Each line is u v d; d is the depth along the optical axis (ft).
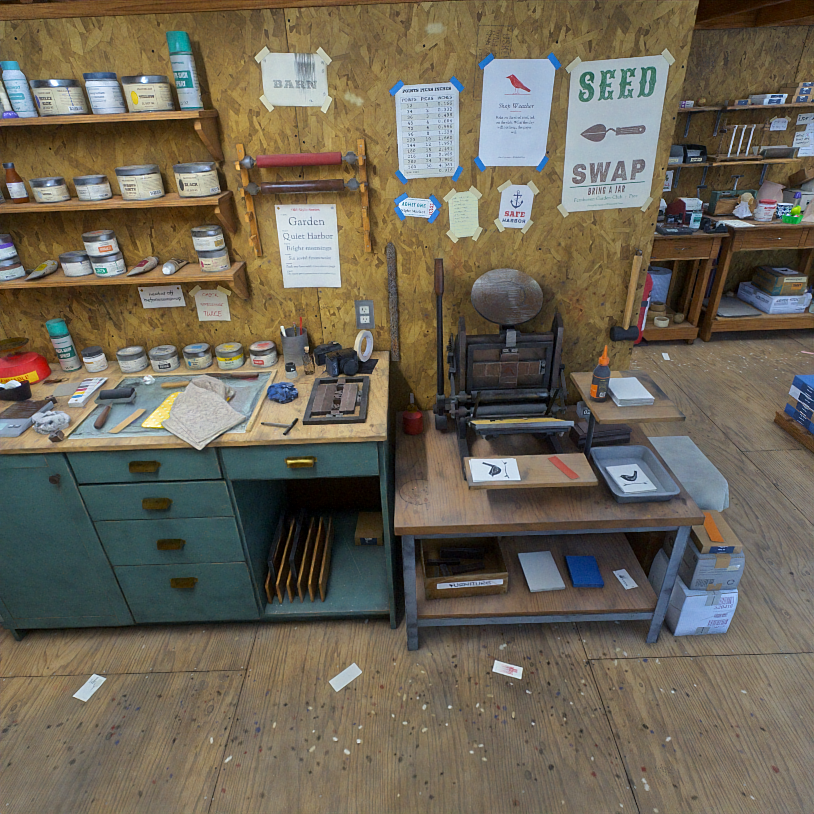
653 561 6.880
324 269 6.379
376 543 7.441
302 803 5.062
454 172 5.864
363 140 5.646
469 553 6.799
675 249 12.473
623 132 5.683
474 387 6.330
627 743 5.420
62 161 5.782
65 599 6.296
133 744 5.591
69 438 5.306
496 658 6.292
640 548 7.167
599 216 6.111
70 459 5.307
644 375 6.010
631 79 5.444
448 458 6.348
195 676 6.234
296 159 5.553
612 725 5.580
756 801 4.941
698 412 10.882
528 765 5.277
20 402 5.815
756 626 6.536
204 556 5.975
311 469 5.392
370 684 6.069
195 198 5.492
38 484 5.454
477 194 5.977
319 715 5.783
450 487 5.875
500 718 5.685
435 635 6.592
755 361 12.792
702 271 12.988
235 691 6.056
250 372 6.278
